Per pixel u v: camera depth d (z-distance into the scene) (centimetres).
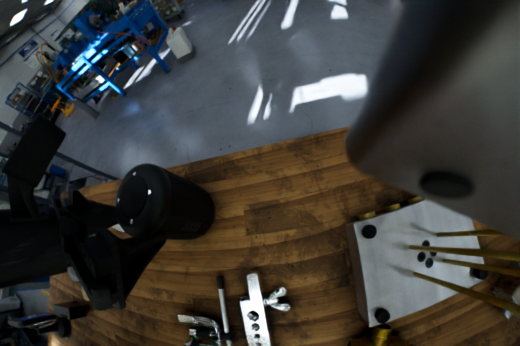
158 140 161.8
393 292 11.1
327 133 25.7
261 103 144.3
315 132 119.5
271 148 27.2
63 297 24.2
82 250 7.5
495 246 9.9
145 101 204.0
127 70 290.4
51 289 26.2
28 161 5.9
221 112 152.5
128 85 250.8
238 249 21.9
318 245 19.5
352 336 12.7
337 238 19.1
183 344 16.5
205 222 22.4
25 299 122.9
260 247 21.3
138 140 172.7
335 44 154.9
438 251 8.2
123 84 262.5
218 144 138.1
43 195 112.1
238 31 217.0
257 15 229.2
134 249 10.7
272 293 17.3
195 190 22.3
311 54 156.2
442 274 9.8
